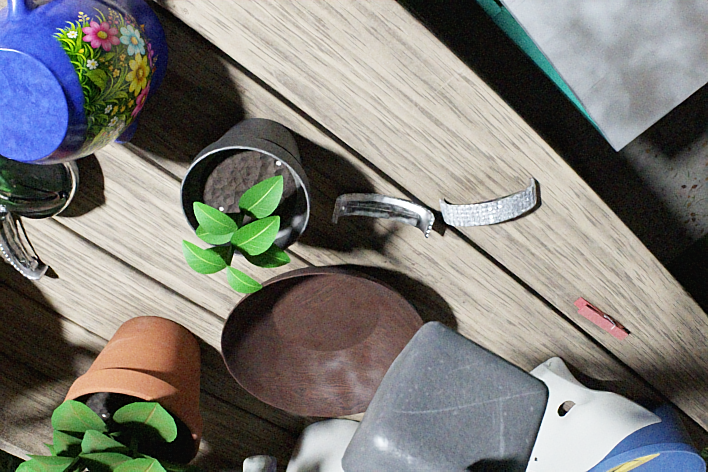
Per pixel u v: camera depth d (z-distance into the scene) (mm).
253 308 464
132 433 403
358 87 373
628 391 585
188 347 486
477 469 72
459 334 83
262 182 313
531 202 413
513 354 538
